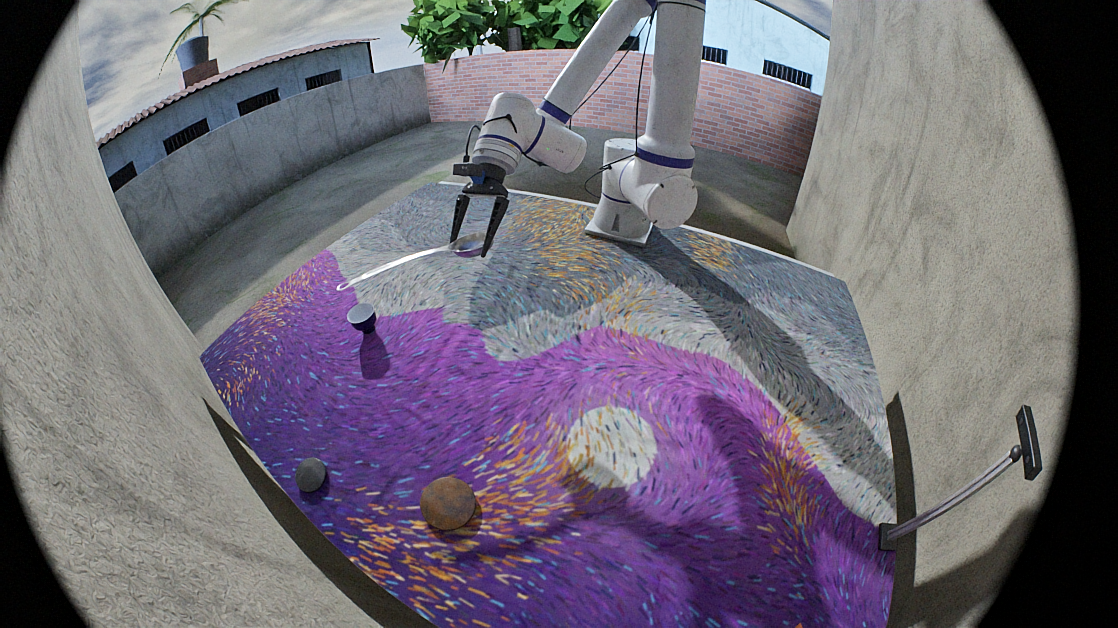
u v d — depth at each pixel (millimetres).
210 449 436
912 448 513
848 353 636
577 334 756
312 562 406
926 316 606
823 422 512
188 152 2620
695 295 841
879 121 916
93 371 151
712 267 935
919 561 249
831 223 1606
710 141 4647
